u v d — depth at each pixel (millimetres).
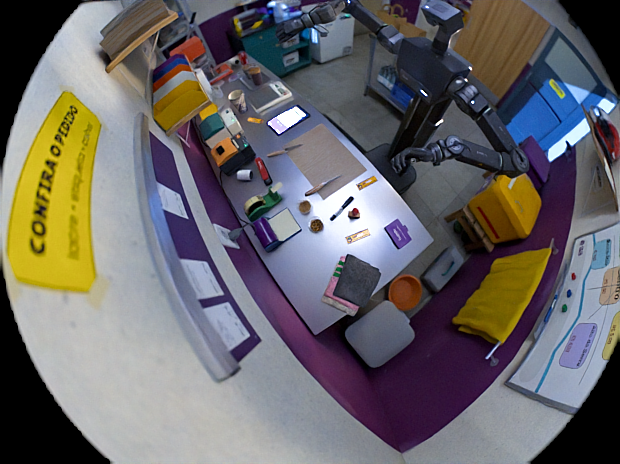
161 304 186
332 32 1834
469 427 234
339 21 1697
